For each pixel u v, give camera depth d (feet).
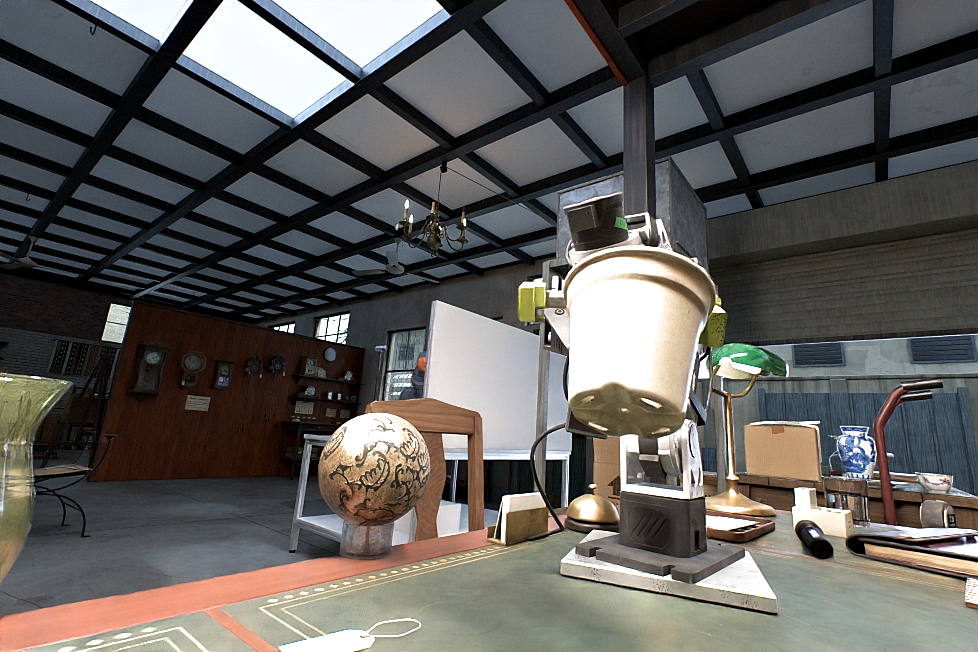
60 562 8.863
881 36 8.822
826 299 14.085
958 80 10.131
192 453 21.154
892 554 2.098
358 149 14.202
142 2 9.528
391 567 1.537
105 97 12.204
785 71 10.201
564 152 13.653
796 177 13.415
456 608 1.220
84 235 23.000
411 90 11.550
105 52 10.983
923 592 1.665
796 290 14.667
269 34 10.111
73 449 30.544
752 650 1.087
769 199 15.440
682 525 1.612
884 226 12.706
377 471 1.554
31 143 15.091
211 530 12.047
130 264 27.164
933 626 1.327
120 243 23.782
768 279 15.271
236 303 34.923
